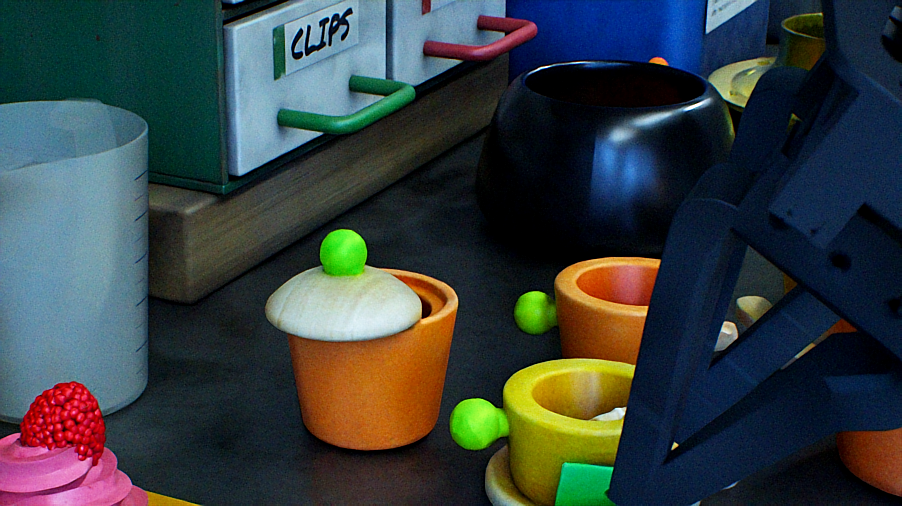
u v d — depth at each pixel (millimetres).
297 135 708
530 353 637
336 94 732
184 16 653
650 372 320
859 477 539
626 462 341
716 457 327
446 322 551
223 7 654
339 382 547
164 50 662
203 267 677
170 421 583
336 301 529
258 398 600
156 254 673
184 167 678
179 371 620
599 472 491
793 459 559
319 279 537
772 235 292
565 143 704
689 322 307
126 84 676
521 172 717
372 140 787
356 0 732
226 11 651
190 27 653
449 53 793
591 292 605
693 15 896
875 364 301
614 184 700
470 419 505
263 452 562
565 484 495
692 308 304
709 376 375
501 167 727
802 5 1082
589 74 777
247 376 617
